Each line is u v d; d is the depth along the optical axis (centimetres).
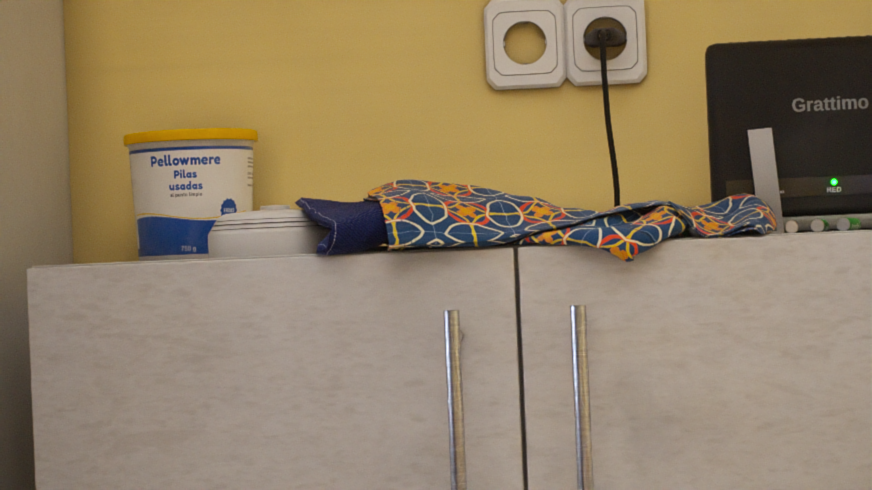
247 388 166.7
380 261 165.6
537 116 194.5
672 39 193.2
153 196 185.9
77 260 199.1
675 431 163.1
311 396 166.2
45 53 192.9
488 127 195.0
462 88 195.2
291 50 197.0
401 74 195.8
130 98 198.6
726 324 162.7
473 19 195.1
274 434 166.5
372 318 165.7
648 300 163.4
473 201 169.2
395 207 166.0
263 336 166.6
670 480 163.2
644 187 193.4
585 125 194.0
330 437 166.0
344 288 165.9
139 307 167.7
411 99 195.7
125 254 198.6
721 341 162.8
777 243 162.3
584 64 193.1
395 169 195.9
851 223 166.5
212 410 167.0
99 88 198.9
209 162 185.3
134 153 187.4
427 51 195.6
